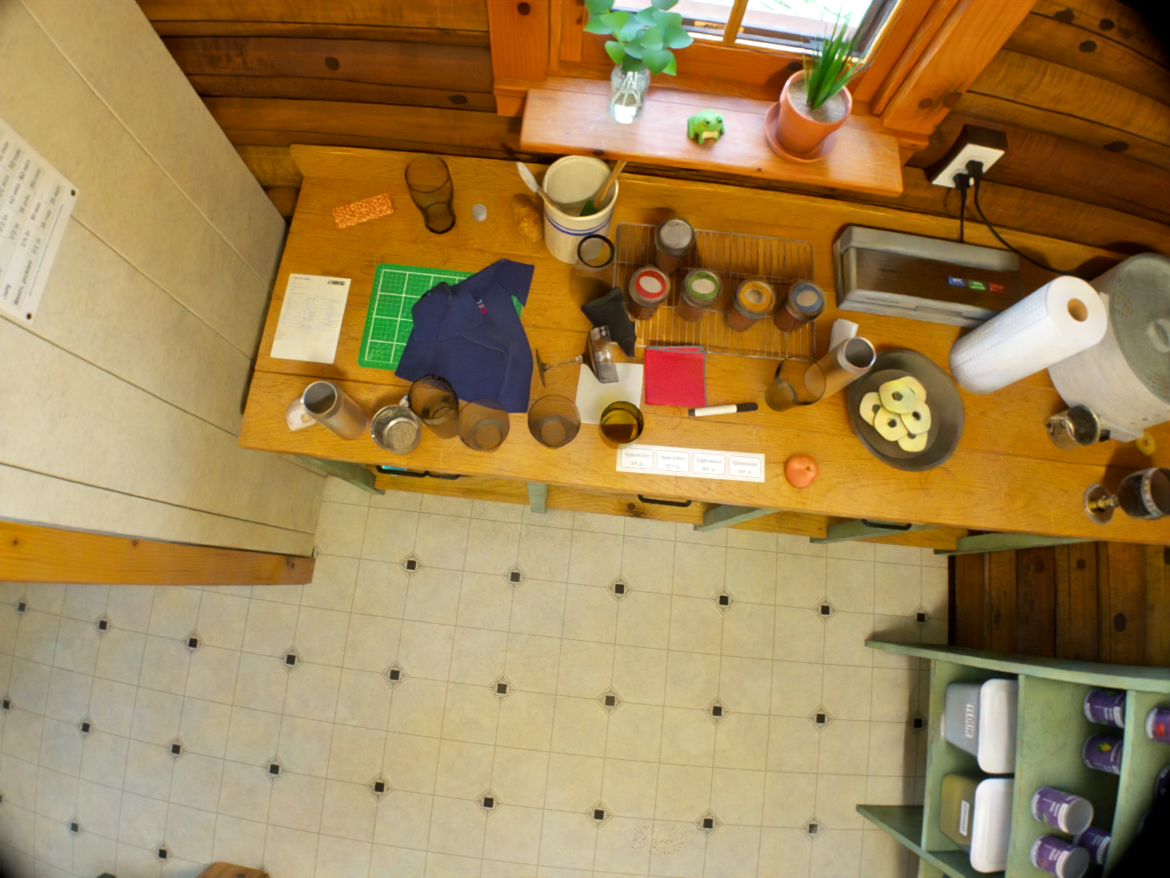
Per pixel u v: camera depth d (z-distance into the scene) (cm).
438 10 88.9
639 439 115.1
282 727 183.3
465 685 187.6
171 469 117.1
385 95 108.1
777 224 126.4
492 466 113.4
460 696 186.8
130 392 102.5
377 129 117.7
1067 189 106.3
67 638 187.7
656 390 117.0
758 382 118.2
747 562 198.1
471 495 189.0
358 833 176.2
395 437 114.4
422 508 200.7
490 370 117.4
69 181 81.9
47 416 83.8
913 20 82.7
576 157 111.0
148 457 109.4
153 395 109.6
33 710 181.4
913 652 164.2
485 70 100.8
